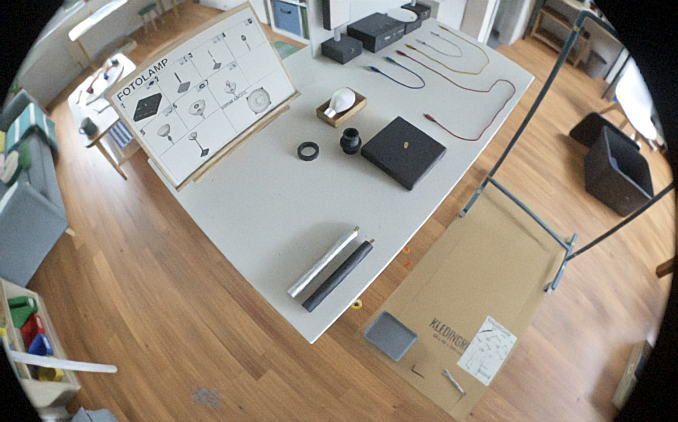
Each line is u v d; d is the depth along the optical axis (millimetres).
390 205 713
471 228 1487
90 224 1595
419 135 755
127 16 2471
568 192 1559
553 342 1211
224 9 2460
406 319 1325
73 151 1892
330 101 828
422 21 1057
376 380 1224
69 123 2066
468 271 1398
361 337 1303
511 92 878
